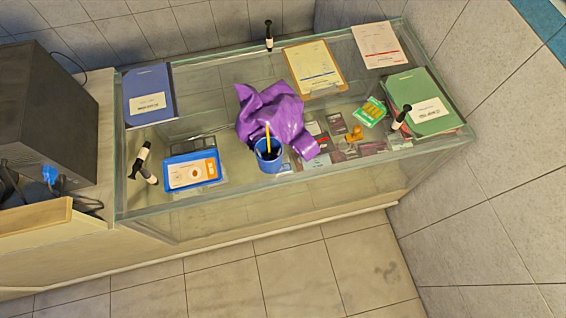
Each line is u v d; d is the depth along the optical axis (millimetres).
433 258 1306
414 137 879
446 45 943
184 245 1292
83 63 2127
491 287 986
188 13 1963
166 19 1966
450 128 873
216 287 1563
